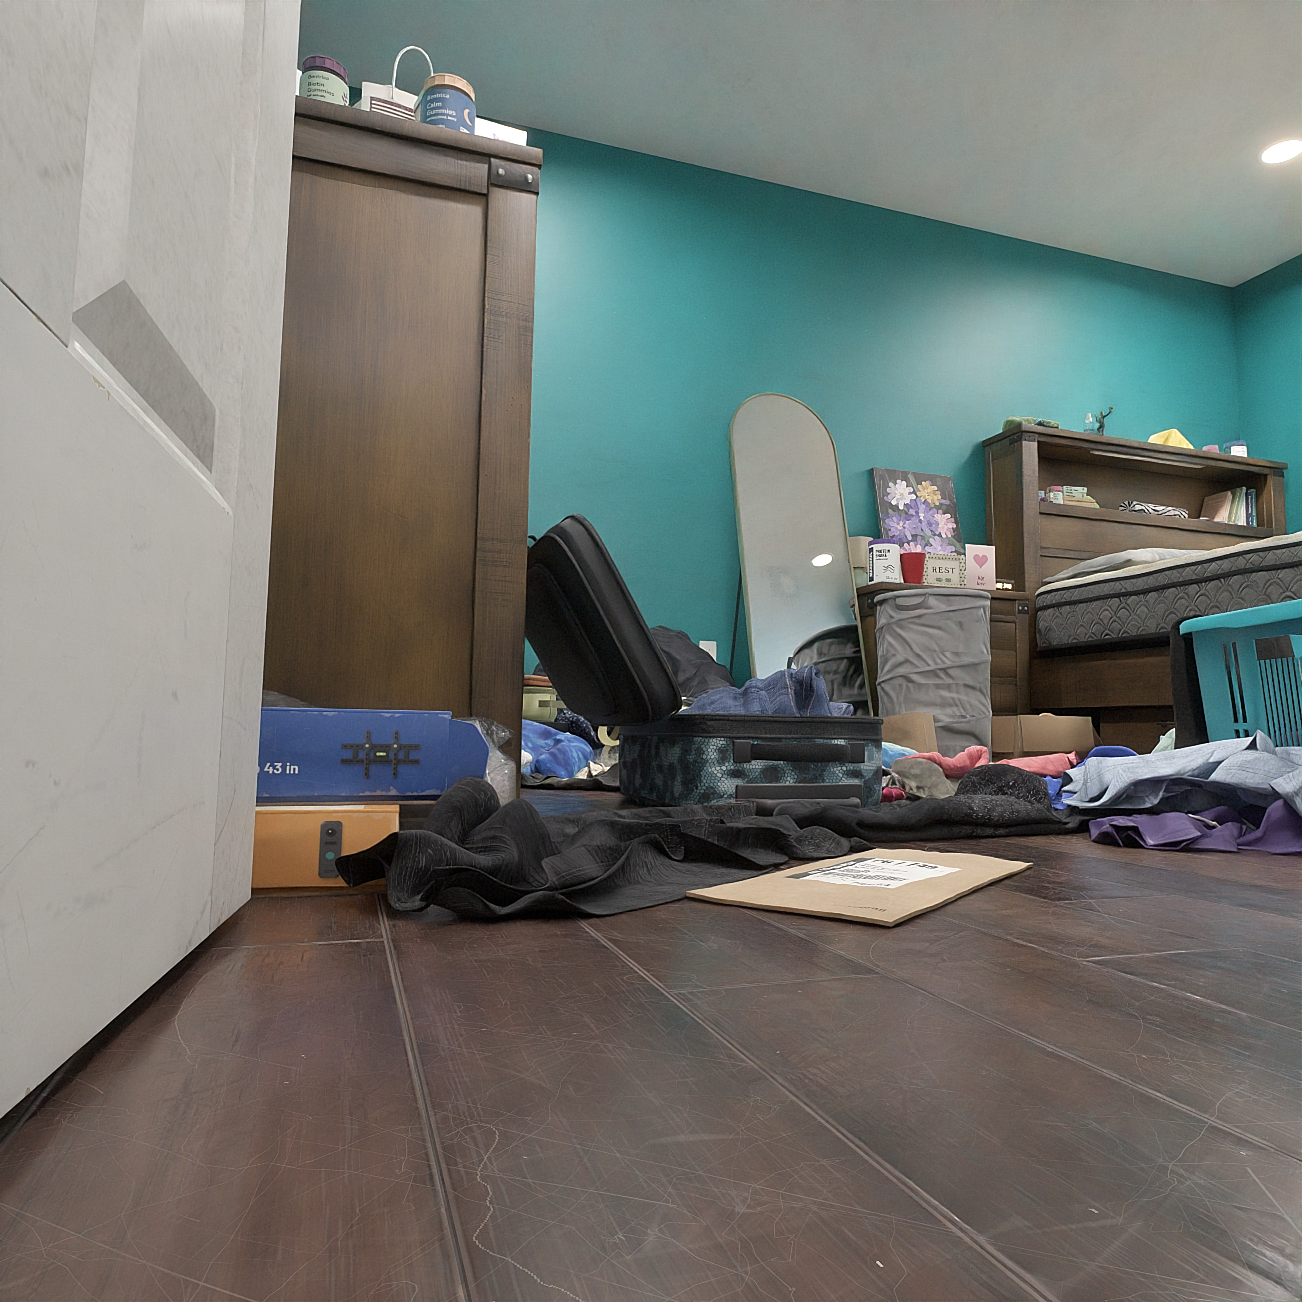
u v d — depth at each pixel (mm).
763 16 2947
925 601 2907
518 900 632
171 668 419
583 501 3444
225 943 541
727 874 828
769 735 1386
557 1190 256
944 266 4083
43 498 282
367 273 1357
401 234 1378
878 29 2993
